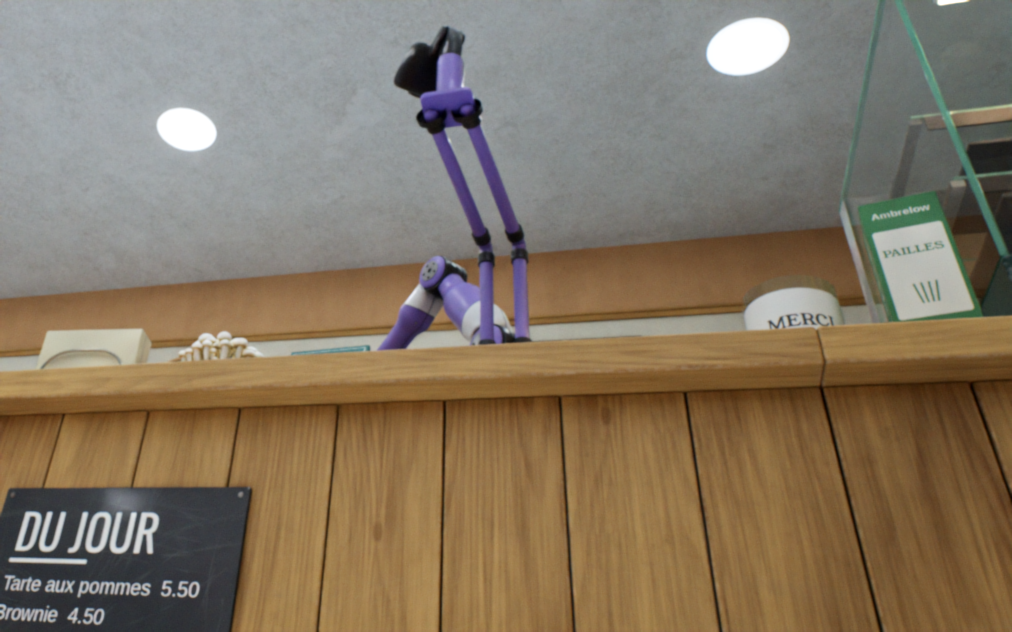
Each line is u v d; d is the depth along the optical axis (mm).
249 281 4318
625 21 2950
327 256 4122
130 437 1108
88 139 3748
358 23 3106
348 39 3165
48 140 3788
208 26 3208
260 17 3146
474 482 936
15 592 1024
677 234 3685
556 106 3263
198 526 999
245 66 3326
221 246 4177
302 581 933
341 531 951
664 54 3026
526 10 2971
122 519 1035
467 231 3854
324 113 3449
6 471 1138
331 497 978
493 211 3735
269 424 1056
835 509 815
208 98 3475
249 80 3375
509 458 939
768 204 3485
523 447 942
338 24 3121
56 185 4007
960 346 823
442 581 901
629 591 829
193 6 3150
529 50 3092
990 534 766
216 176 3811
